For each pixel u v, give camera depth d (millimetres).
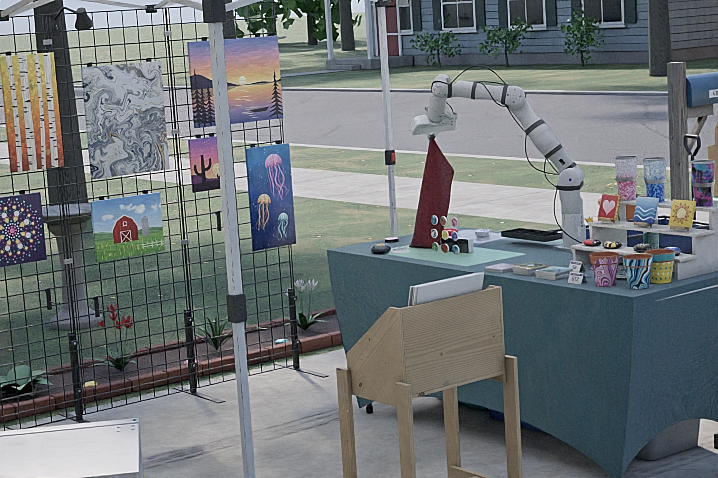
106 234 6933
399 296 6415
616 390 5483
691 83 10090
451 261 6277
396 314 4809
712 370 5741
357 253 6629
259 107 7381
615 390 5487
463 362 4982
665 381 5573
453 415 5363
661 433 5863
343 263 6698
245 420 4277
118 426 3636
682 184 10172
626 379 5431
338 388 5095
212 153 7242
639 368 5437
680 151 10131
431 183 6627
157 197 7080
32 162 6679
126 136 6952
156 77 7021
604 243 5887
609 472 5603
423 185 6642
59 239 9052
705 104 10183
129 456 3388
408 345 4832
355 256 6618
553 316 5676
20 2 5033
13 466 3368
